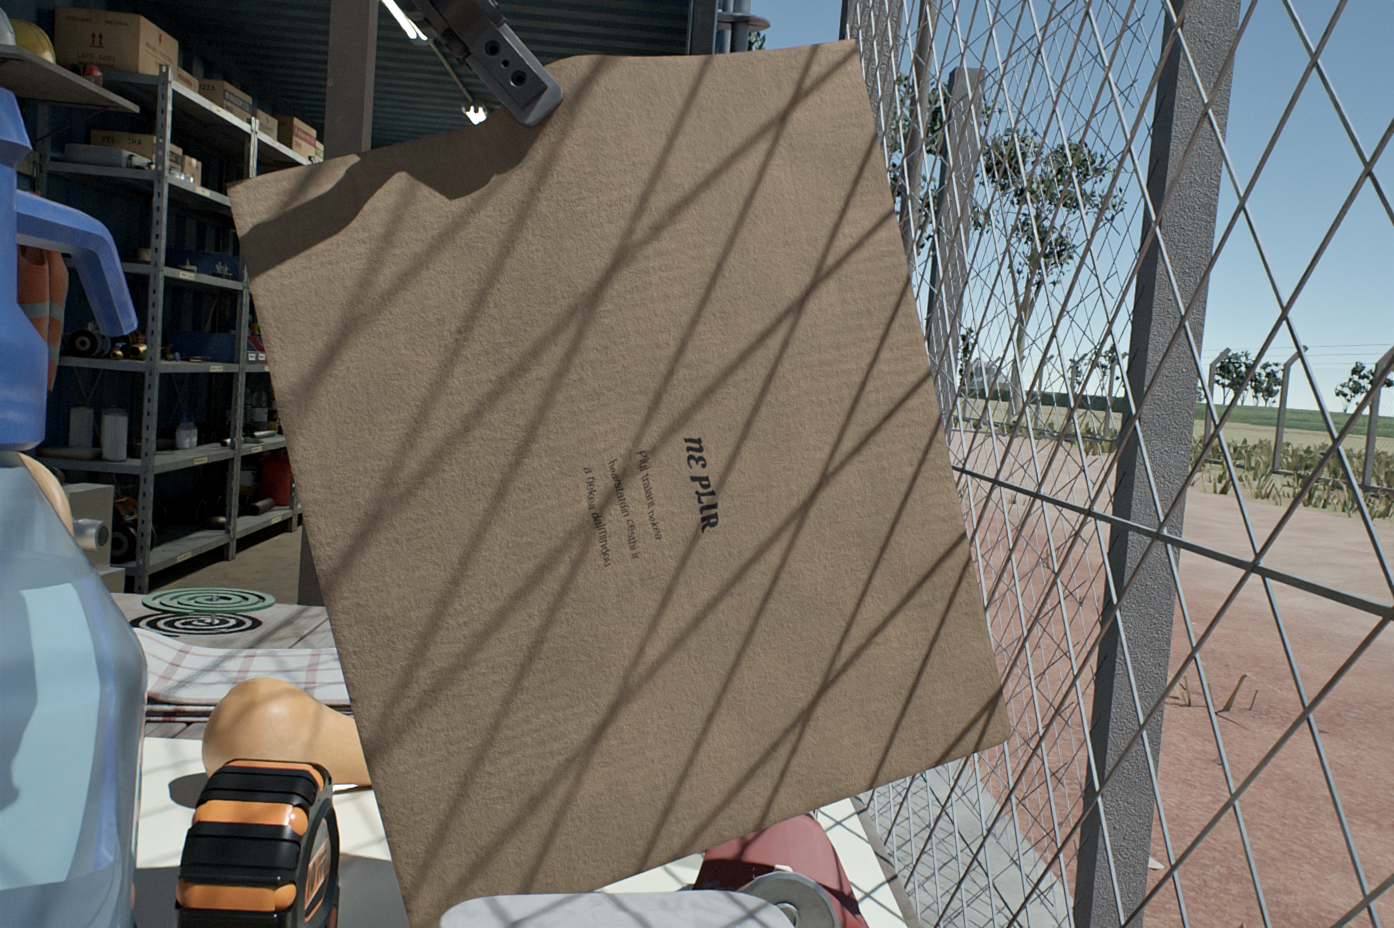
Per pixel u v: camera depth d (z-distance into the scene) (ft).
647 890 2.156
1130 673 2.300
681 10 16.561
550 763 1.790
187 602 3.817
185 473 21.551
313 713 2.434
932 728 1.939
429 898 1.762
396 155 1.762
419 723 1.749
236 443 19.022
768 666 1.863
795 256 1.856
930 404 1.927
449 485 1.738
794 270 1.856
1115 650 7.255
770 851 2.096
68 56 15.616
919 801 10.547
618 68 1.781
